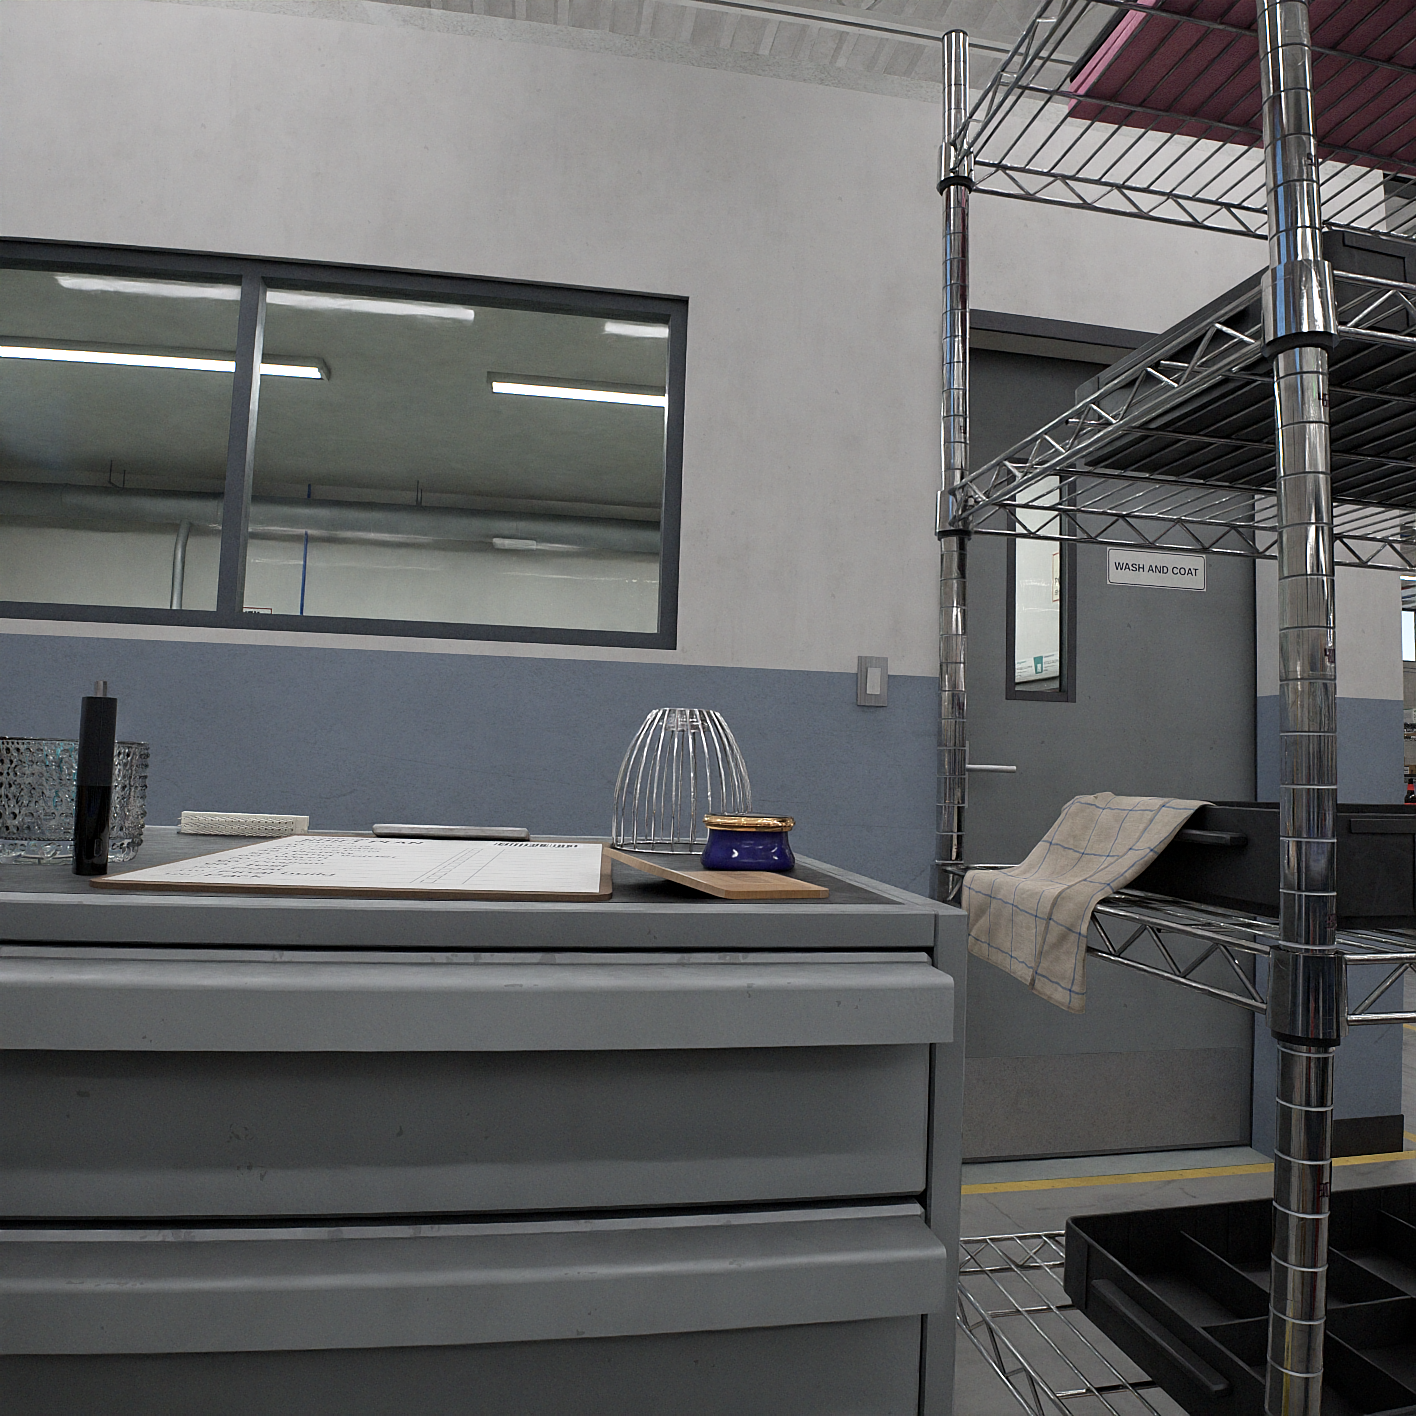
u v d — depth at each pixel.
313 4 2.261
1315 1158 0.457
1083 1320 1.761
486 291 2.314
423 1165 0.396
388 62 2.284
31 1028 0.346
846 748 2.381
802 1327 0.419
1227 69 0.812
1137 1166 2.495
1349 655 2.643
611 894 0.452
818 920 0.434
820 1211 0.425
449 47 2.311
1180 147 2.644
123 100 2.174
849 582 2.406
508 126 2.325
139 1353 0.373
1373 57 0.777
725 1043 0.389
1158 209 2.619
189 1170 0.380
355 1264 0.370
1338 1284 0.763
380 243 2.258
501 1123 0.402
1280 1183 0.466
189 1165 0.381
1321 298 0.479
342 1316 0.358
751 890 0.466
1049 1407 1.504
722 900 0.458
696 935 0.424
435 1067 0.399
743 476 2.375
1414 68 0.784
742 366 2.391
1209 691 2.687
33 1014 0.346
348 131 2.259
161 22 2.198
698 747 2.320
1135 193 2.610
